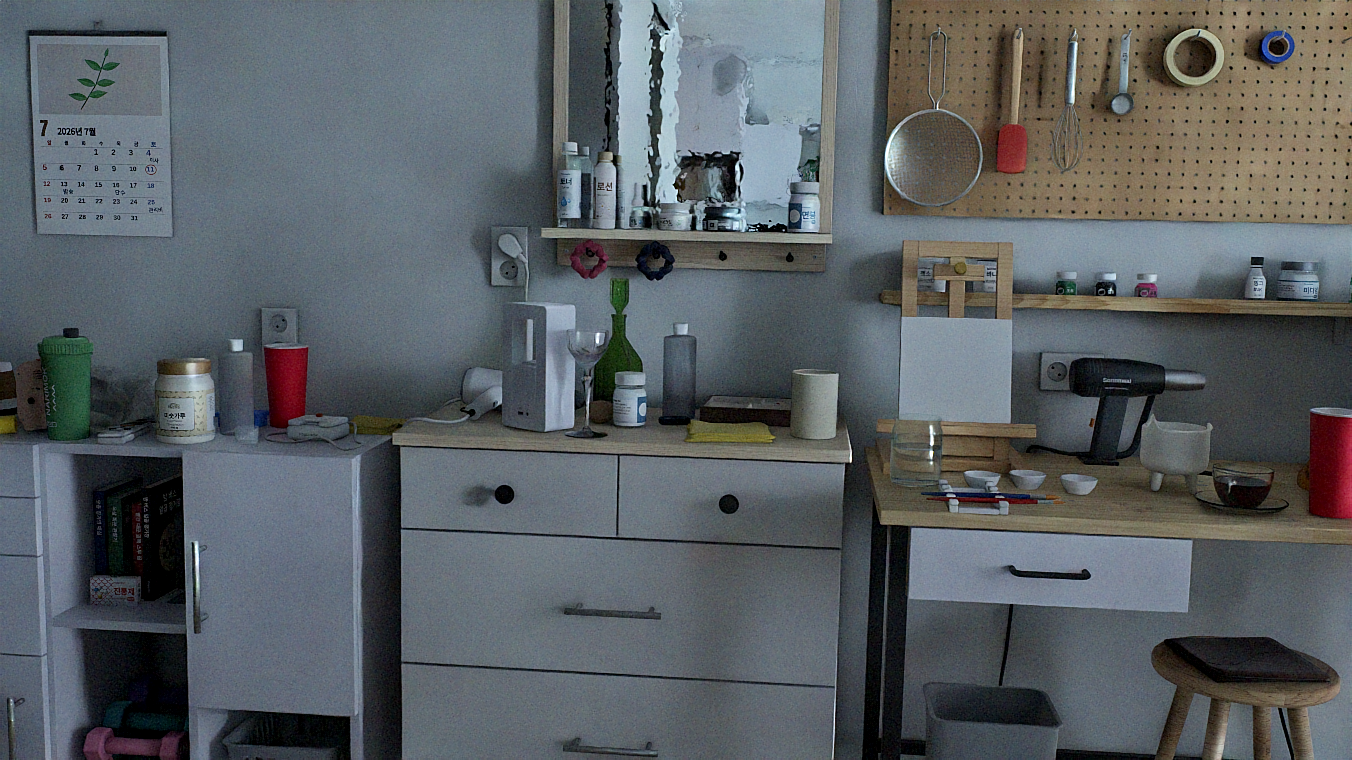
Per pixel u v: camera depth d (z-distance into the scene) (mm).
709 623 2239
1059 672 2608
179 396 2345
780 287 2572
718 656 2244
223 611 2333
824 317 2570
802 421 2267
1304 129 2418
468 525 2262
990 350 2334
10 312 2747
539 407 2276
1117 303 2397
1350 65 2396
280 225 2663
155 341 2721
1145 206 2464
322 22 2603
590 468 2227
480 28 2572
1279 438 2508
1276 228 2462
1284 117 2419
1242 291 2482
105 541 2503
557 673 2278
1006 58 2458
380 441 2440
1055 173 2474
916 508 2005
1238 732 2585
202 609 2337
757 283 2576
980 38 2458
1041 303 2411
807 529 2201
